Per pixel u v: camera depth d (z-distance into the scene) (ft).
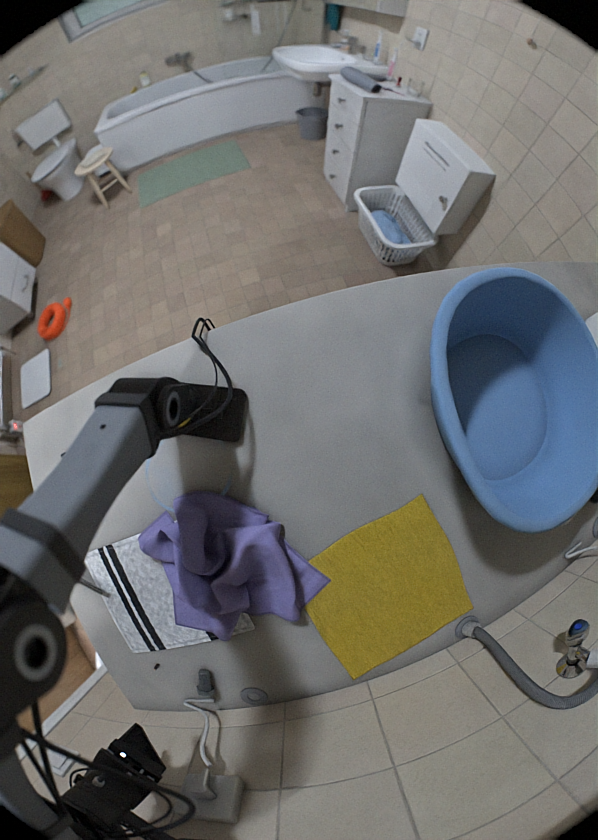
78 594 1.276
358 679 1.260
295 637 1.286
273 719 1.108
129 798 0.283
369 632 1.288
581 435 1.155
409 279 1.460
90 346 4.436
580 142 0.861
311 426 1.381
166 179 4.804
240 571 1.169
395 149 3.210
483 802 0.244
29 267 4.042
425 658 1.277
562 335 1.162
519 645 0.996
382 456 1.372
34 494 0.534
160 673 1.242
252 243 4.628
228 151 4.895
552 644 0.851
